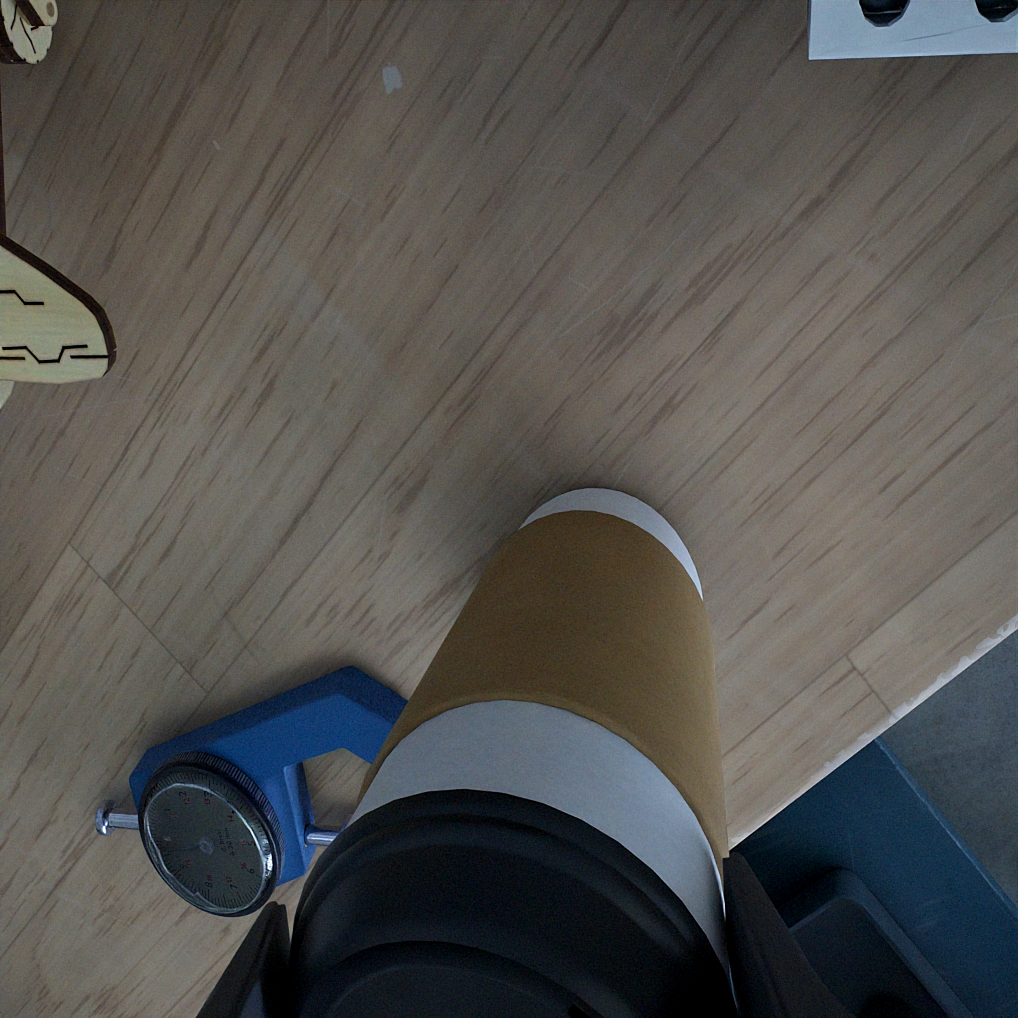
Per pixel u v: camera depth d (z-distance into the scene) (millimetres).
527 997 134
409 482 237
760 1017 137
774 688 234
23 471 262
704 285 205
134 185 226
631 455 222
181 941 314
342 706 254
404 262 218
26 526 268
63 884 317
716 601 230
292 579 255
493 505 234
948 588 216
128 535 262
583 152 201
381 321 224
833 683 231
